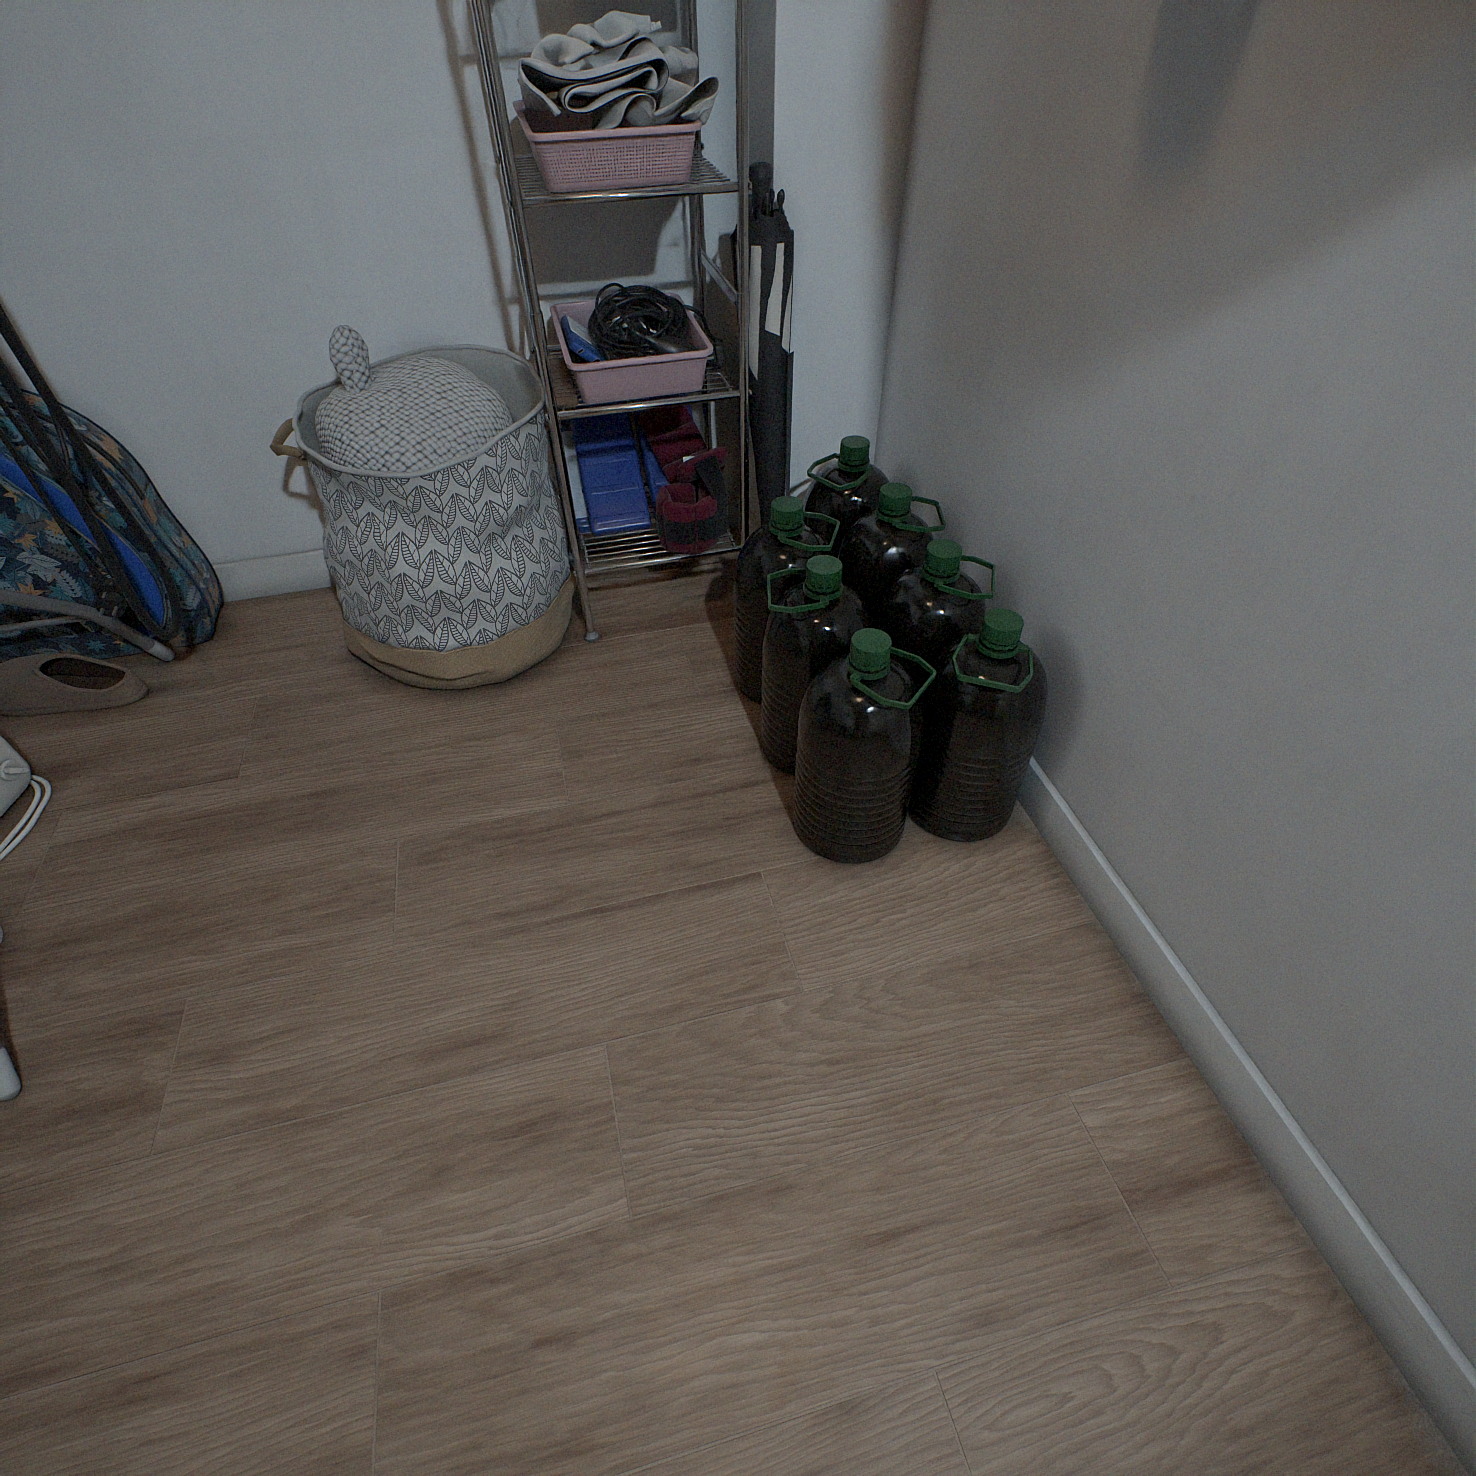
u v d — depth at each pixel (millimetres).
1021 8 926
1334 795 722
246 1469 724
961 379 1202
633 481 1527
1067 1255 828
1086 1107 930
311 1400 757
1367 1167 764
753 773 1301
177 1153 911
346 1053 989
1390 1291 752
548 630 1469
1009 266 1037
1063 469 1008
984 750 1058
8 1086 944
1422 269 574
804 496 1587
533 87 1008
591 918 1116
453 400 1247
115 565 1183
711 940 1089
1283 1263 821
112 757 1349
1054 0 873
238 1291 818
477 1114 935
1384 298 602
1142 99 784
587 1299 809
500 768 1318
